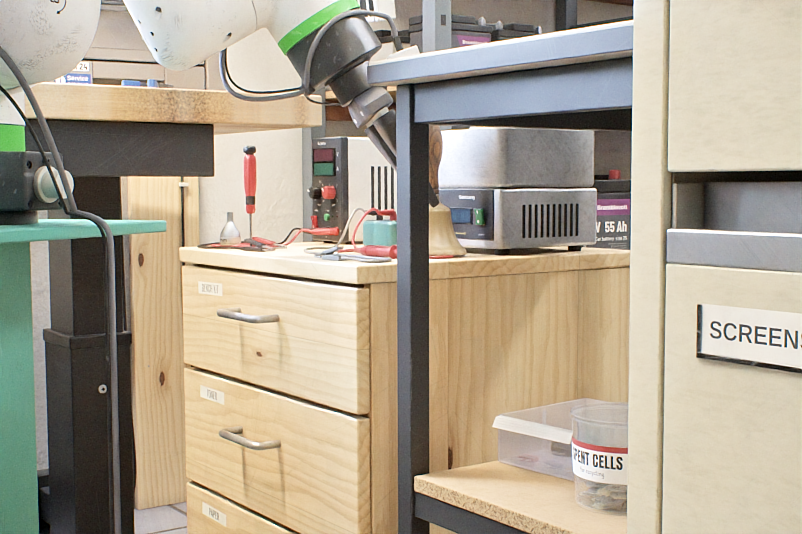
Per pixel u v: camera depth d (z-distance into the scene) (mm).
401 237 1170
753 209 715
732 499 697
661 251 734
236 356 1432
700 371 713
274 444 1343
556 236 1384
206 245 1559
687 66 709
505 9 2877
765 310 669
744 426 687
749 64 671
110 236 1044
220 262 1450
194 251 1511
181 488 2421
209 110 1574
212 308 1480
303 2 1257
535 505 1068
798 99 645
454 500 1123
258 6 1250
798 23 643
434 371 1263
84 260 1742
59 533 1818
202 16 1217
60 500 1806
